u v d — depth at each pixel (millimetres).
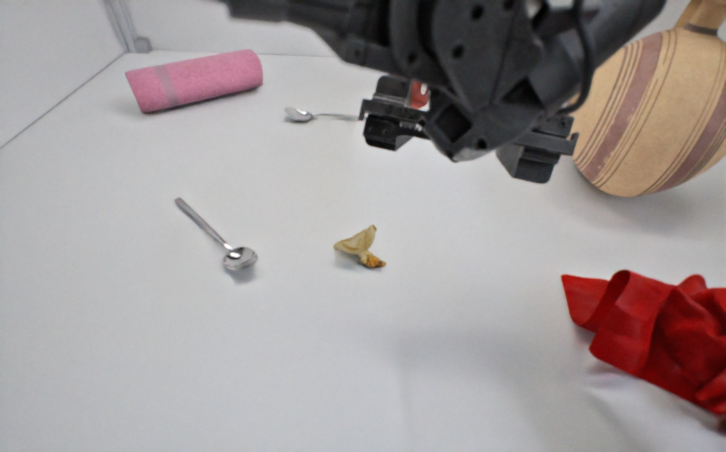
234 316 417
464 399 359
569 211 556
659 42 457
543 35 165
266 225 520
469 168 628
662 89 433
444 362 385
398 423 343
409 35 133
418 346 397
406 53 138
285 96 796
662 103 433
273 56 950
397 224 528
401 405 354
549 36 168
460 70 143
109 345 390
